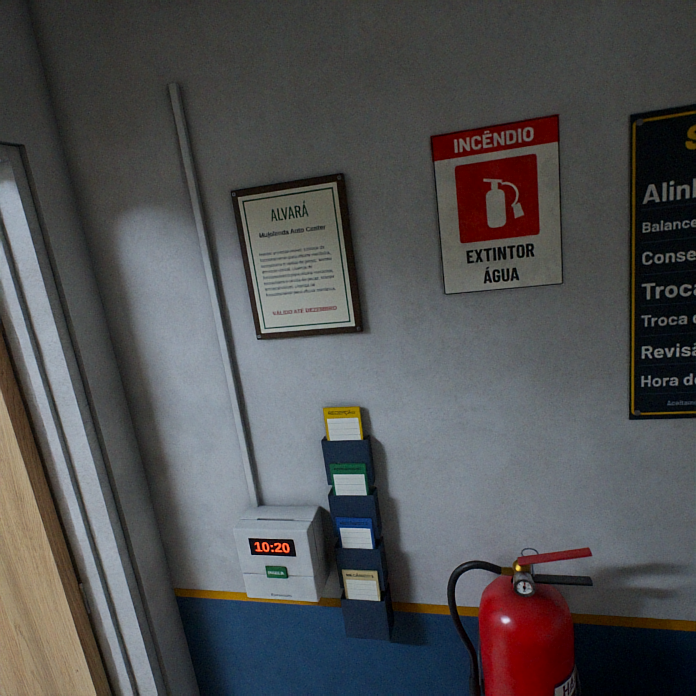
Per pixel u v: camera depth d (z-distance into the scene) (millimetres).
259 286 1031
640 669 1075
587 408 956
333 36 887
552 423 979
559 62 820
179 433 1191
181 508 1250
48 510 1143
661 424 933
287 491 1164
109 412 1143
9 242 1002
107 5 964
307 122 936
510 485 1033
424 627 1175
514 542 1065
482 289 940
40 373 1060
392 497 1104
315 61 905
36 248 998
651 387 917
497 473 1033
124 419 1190
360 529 1097
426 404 1029
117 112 1016
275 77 928
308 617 1247
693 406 909
